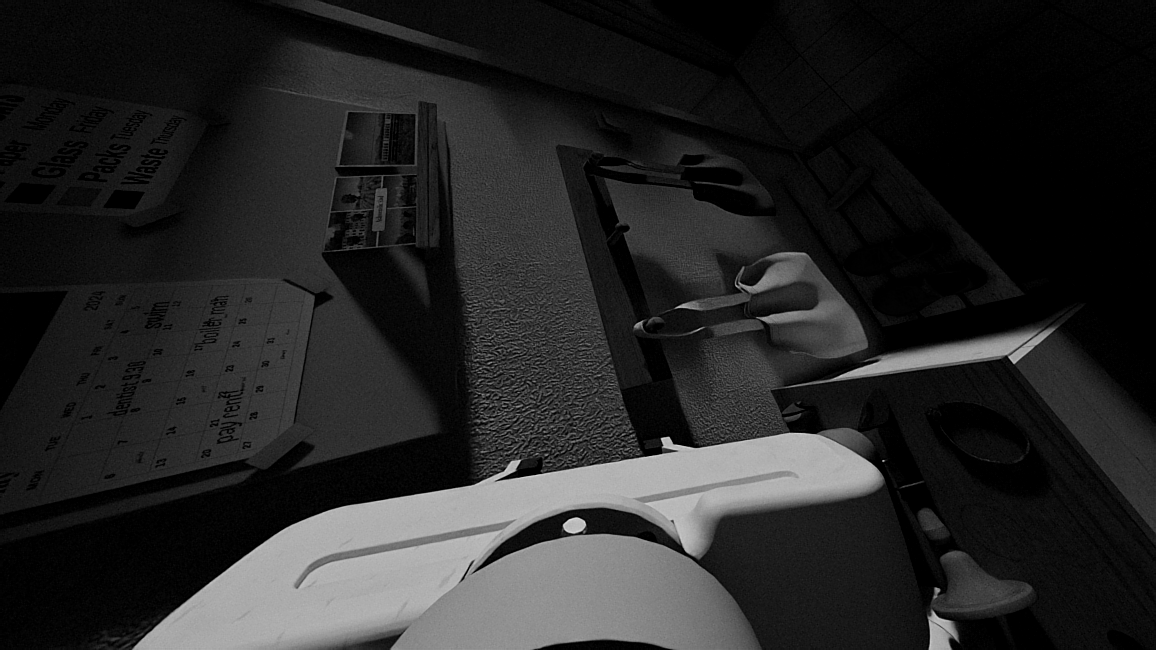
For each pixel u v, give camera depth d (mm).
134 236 359
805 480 108
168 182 399
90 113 402
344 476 339
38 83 395
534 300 543
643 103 1102
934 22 1329
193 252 374
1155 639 325
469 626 57
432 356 424
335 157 513
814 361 781
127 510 267
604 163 770
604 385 517
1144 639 329
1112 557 346
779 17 1866
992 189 1172
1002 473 408
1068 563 367
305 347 371
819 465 130
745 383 648
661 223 808
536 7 1503
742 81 2027
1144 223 935
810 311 758
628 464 149
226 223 403
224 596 91
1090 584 355
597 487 132
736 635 62
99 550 259
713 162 970
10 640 227
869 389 521
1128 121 967
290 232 429
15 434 263
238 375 336
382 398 378
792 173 1223
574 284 596
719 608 67
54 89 399
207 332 343
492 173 653
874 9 1499
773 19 1894
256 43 574
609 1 1589
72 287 318
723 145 1239
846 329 774
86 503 261
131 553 264
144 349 317
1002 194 1152
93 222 351
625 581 64
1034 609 383
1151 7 950
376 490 344
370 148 536
